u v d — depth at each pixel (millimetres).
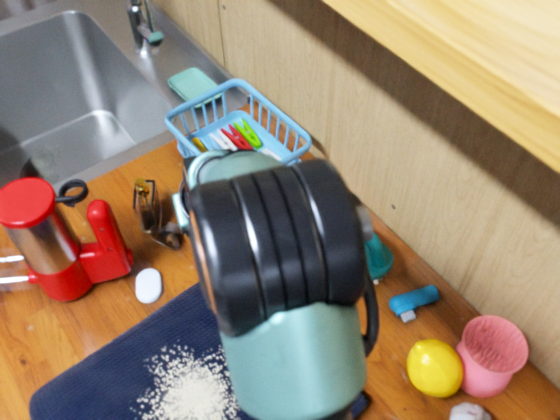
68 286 785
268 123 976
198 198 221
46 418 670
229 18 1006
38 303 817
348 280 222
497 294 756
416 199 804
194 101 953
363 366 248
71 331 791
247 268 210
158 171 968
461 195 718
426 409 724
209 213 214
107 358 713
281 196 219
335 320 229
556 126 247
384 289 829
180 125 1077
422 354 691
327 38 792
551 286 664
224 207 216
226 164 280
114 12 1298
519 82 255
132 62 1192
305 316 222
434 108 682
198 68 1178
